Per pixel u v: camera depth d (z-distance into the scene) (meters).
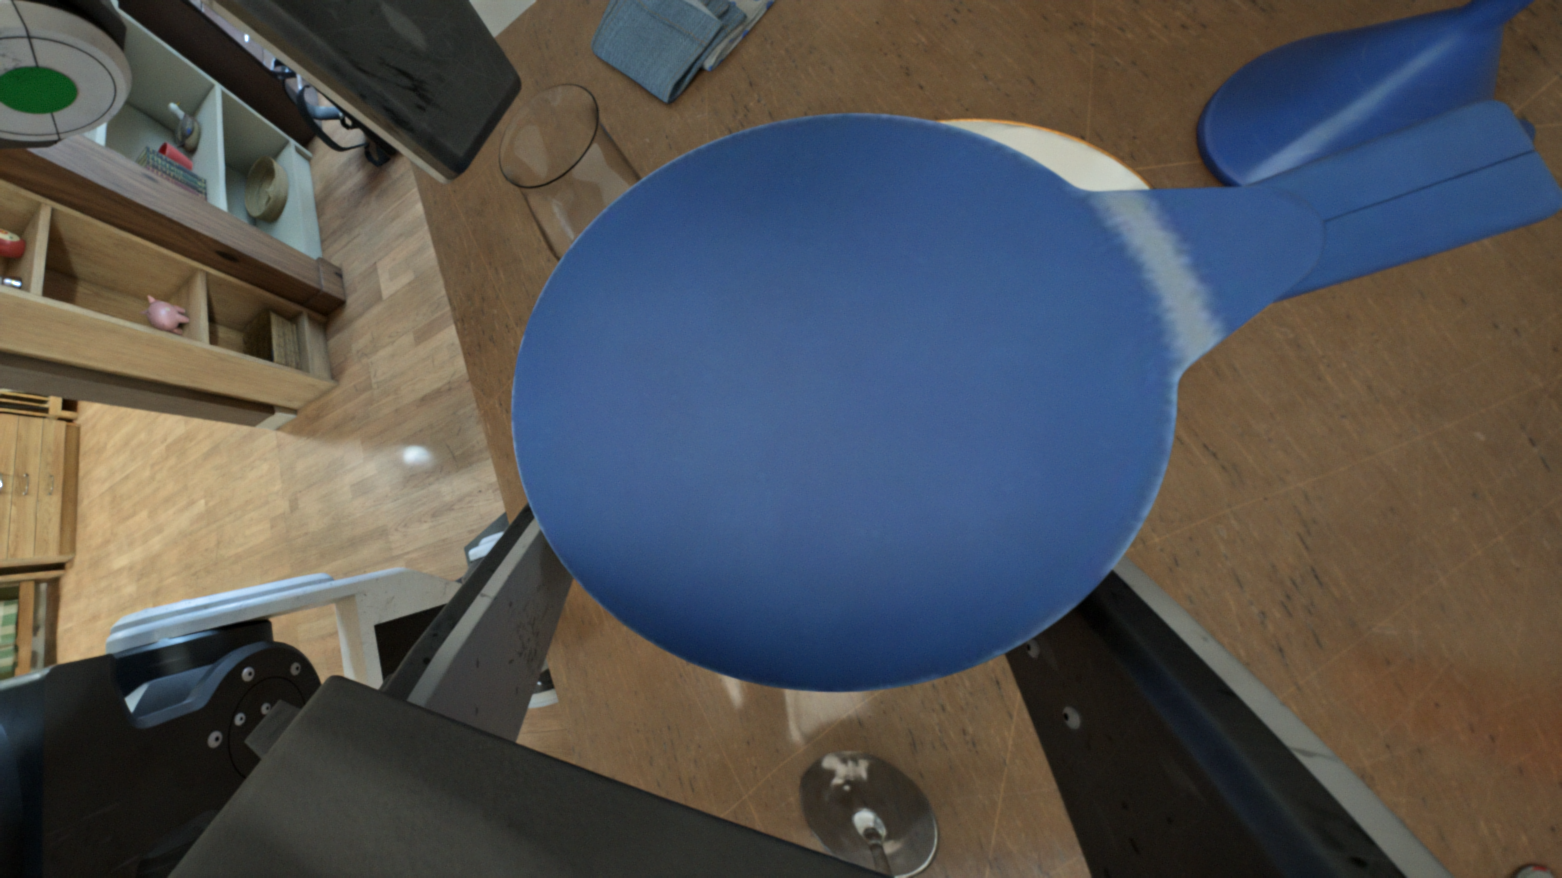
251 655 0.272
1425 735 0.183
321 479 1.720
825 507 0.060
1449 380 0.194
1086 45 0.283
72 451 3.046
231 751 0.241
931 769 0.274
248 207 1.969
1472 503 0.185
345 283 1.824
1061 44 0.290
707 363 0.068
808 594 0.061
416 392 1.538
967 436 0.052
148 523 2.392
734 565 0.066
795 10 0.384
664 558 0.072
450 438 1.435
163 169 1.463
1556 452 0.173
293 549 1.744
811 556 0.061
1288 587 0.213
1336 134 0.204
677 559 0.071
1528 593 0.172
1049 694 0.056
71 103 0.191
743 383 0.065
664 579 0.072
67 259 1.249
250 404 1.696
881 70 0.344
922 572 0.054
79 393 1.310
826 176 0.060
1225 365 0.236
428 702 0.056
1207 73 0.252
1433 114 0.181
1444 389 0.194
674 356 0.071
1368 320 0.210
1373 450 0.204
